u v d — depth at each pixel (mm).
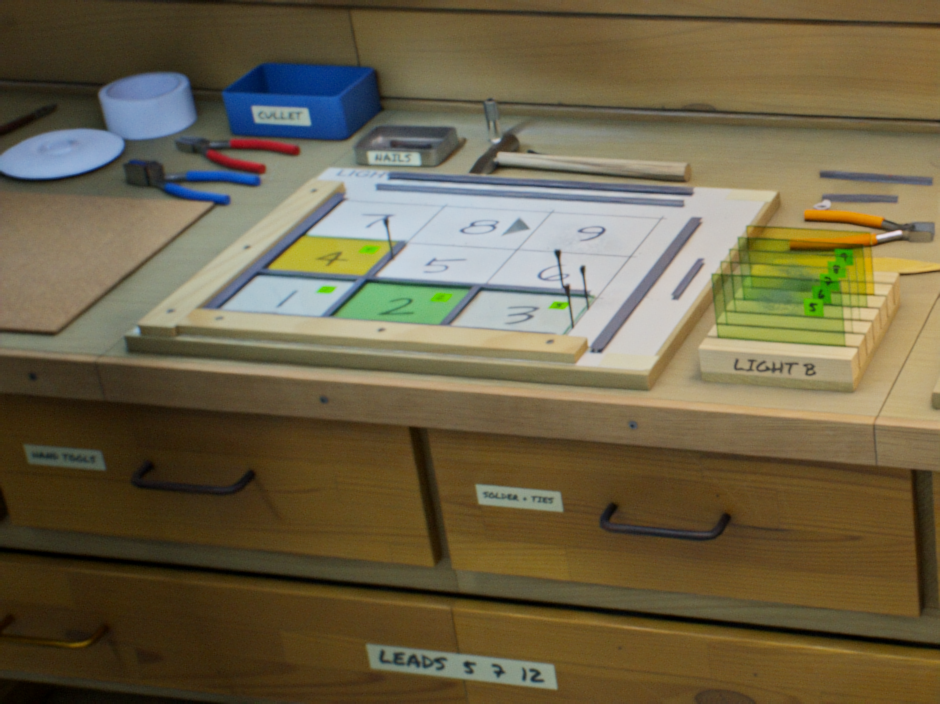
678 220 2141
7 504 2155
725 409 1826
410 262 2096
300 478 2035
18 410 2090
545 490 1960
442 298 2009
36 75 2647
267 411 1964
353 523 2043
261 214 2272
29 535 2196
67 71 2631
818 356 1829
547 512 1972
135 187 2362
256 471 2045
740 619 1995
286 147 2413
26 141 2453
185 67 2581
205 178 2356
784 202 2207
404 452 1985
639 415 1851
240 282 2066
